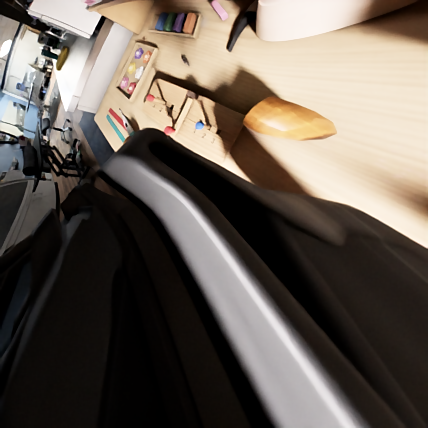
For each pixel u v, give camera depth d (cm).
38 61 707.6
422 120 14.2
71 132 288.0
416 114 14.3
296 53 17.8
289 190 15.7
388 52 15.6
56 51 137.0
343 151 14.8
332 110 15.5
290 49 18.2
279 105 14.1
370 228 5.6
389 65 15.3
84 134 237.6
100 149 188.6
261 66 19.4
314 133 13.4
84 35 53.3
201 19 33.4
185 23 35.1
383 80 15.2
